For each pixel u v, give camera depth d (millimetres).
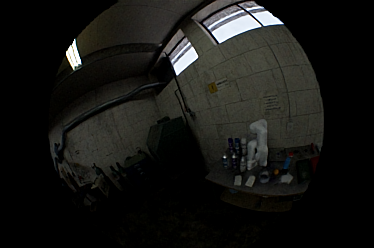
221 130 1095
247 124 778
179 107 1620
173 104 1737
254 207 364
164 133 1090
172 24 672
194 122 1460
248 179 435
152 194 1374
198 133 1488
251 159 542
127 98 1715
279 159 364
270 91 451
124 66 1274
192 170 1990
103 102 1379
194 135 1596
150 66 1865
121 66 1206
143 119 2127
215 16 444
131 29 446
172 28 779
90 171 823
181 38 1050
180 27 739
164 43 1164
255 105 638
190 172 1935
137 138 1971
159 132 1116
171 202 1106
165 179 1890
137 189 1500
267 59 323
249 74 558
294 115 272
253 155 528
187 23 624
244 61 526
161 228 471
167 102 1893
